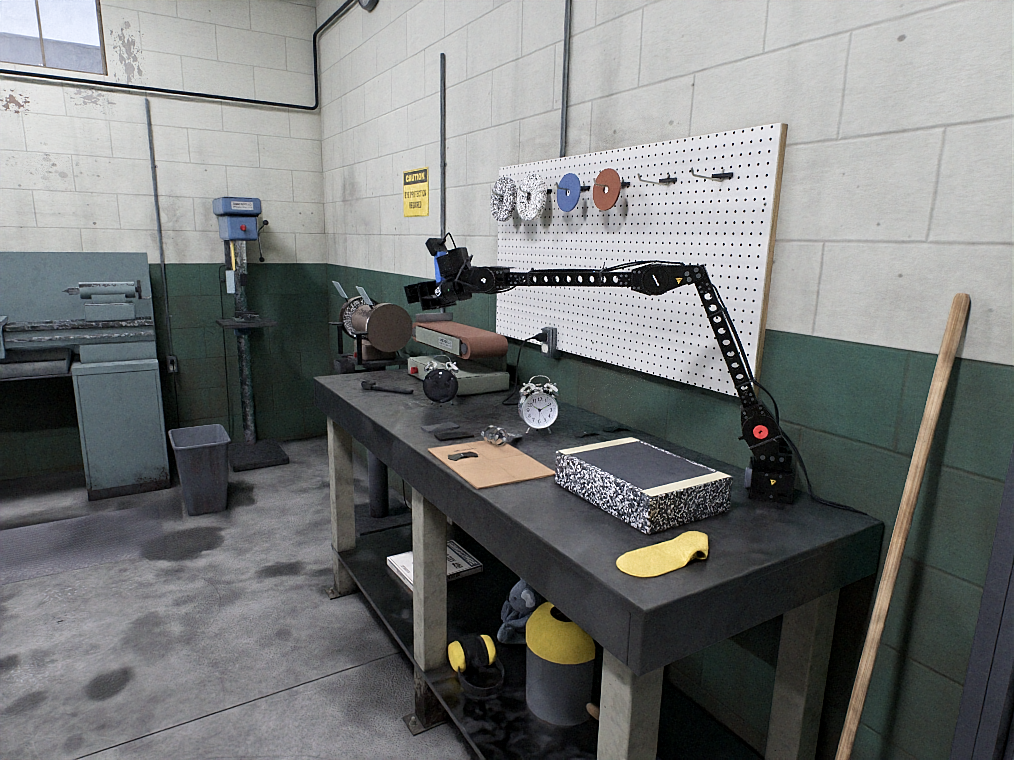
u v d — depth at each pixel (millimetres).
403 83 3095
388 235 3449
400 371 2641
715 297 1370
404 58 3058
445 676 1859
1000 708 1147
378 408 2066
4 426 3717
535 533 1212
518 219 2303
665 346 1744
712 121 1570
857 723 1229
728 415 1615
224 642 2312
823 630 1354
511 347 2478
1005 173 1072
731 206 1516
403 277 3328
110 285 3513
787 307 1444
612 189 1771
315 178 4339
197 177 3976
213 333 4200
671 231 1685
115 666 2173
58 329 3382
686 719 1711
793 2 1362
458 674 1831
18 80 3449
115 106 3691
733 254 1525
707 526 1256
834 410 1372
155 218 3902
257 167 4140
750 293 1495
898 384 1253
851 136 1285
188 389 4188
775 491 1375
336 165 4089
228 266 4121
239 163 4082
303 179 4301
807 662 1357
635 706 1076
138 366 3480
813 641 1343
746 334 1515
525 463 1576
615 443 1509
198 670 2162
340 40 3799
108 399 3439
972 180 1114
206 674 2143
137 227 3864
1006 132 1065
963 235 1133
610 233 1890
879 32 1220
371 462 3229
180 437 3516
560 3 2024
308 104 4225
